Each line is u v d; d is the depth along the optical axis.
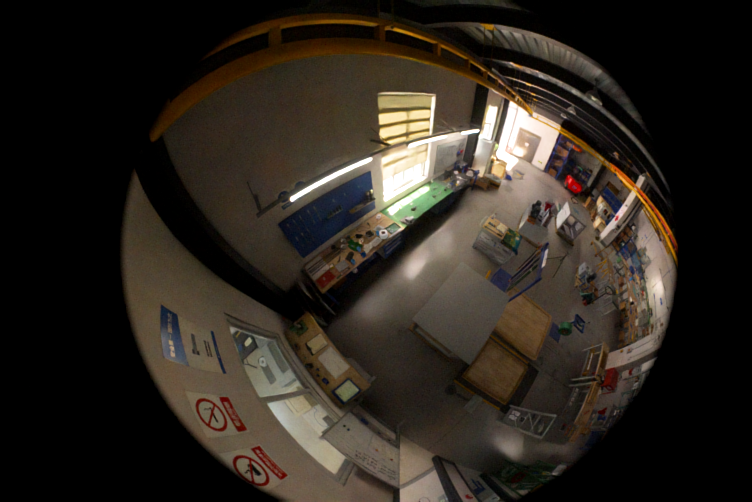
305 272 2.961
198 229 0.910
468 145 4.637
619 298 2.489
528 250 4.047
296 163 1.691
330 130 1.722
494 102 4.129
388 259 3.907
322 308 3.028
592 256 3.855
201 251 1.027
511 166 7.742
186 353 0.273
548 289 3.276
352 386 1.691
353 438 0.891
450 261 3.863
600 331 2.134
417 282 3.556
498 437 1.380
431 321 2.040
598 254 3.670
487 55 1.560
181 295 0.490
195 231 0.880
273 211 1.823
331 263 2.848
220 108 0.486
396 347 2.761
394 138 2.662
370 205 3.280
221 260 1.330
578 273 3.343
